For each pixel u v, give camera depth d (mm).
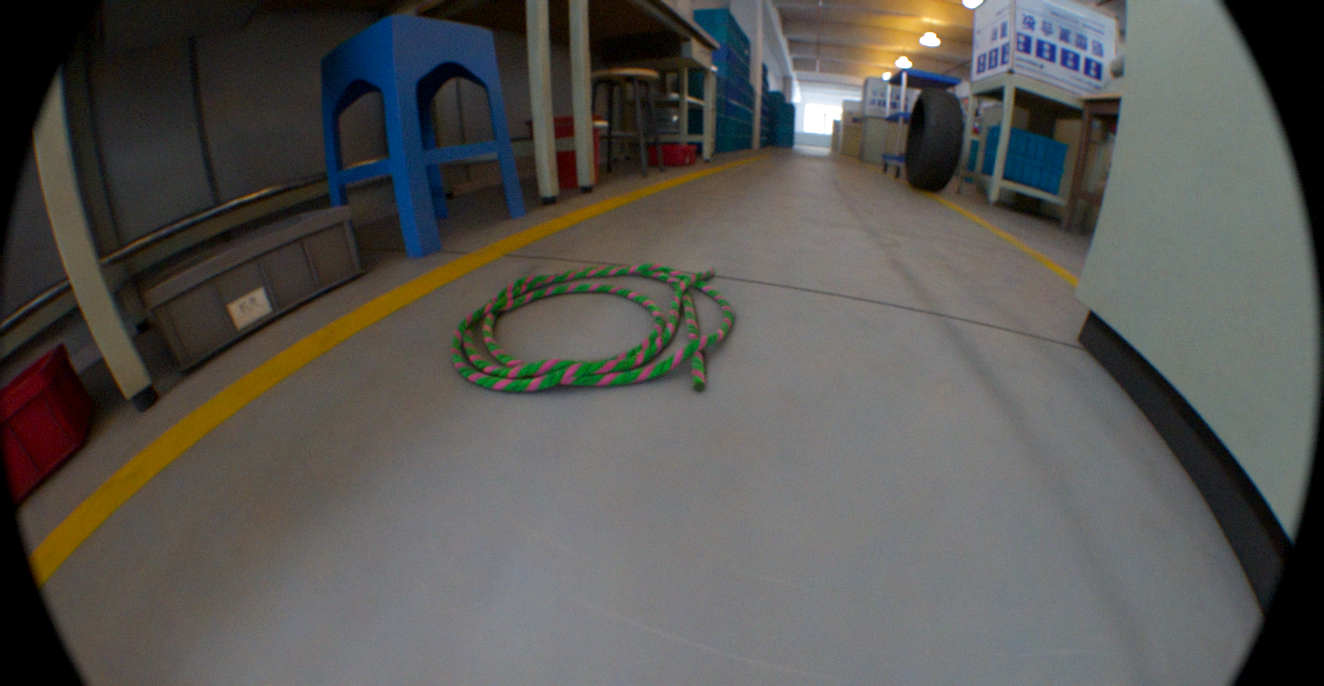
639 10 1275
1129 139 202
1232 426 91
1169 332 173
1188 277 147
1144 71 149
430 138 823
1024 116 1670
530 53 770
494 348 315
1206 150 101
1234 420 89
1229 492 84
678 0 2919
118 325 178
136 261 387
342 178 599
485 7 1036
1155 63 129
